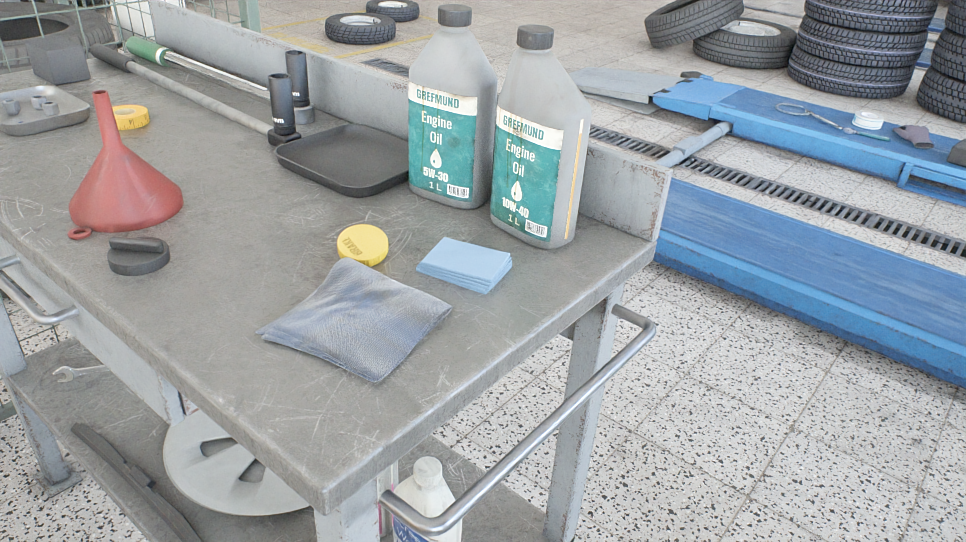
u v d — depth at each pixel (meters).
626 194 0.797
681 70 4.530
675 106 3.669
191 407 0.737
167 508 1.082
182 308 0.651
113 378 1.345
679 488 1.594
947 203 2.989
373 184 0.850
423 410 0.553
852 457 1.704
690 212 2.492
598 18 5.713
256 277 0.701
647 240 0.804
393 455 0.535
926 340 1.938
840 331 2.111
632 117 3.713
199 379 0.570
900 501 1.595
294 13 5.322
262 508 1.087
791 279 2.143
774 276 2.167
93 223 0.755
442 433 1.702
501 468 0.576
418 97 0.800
